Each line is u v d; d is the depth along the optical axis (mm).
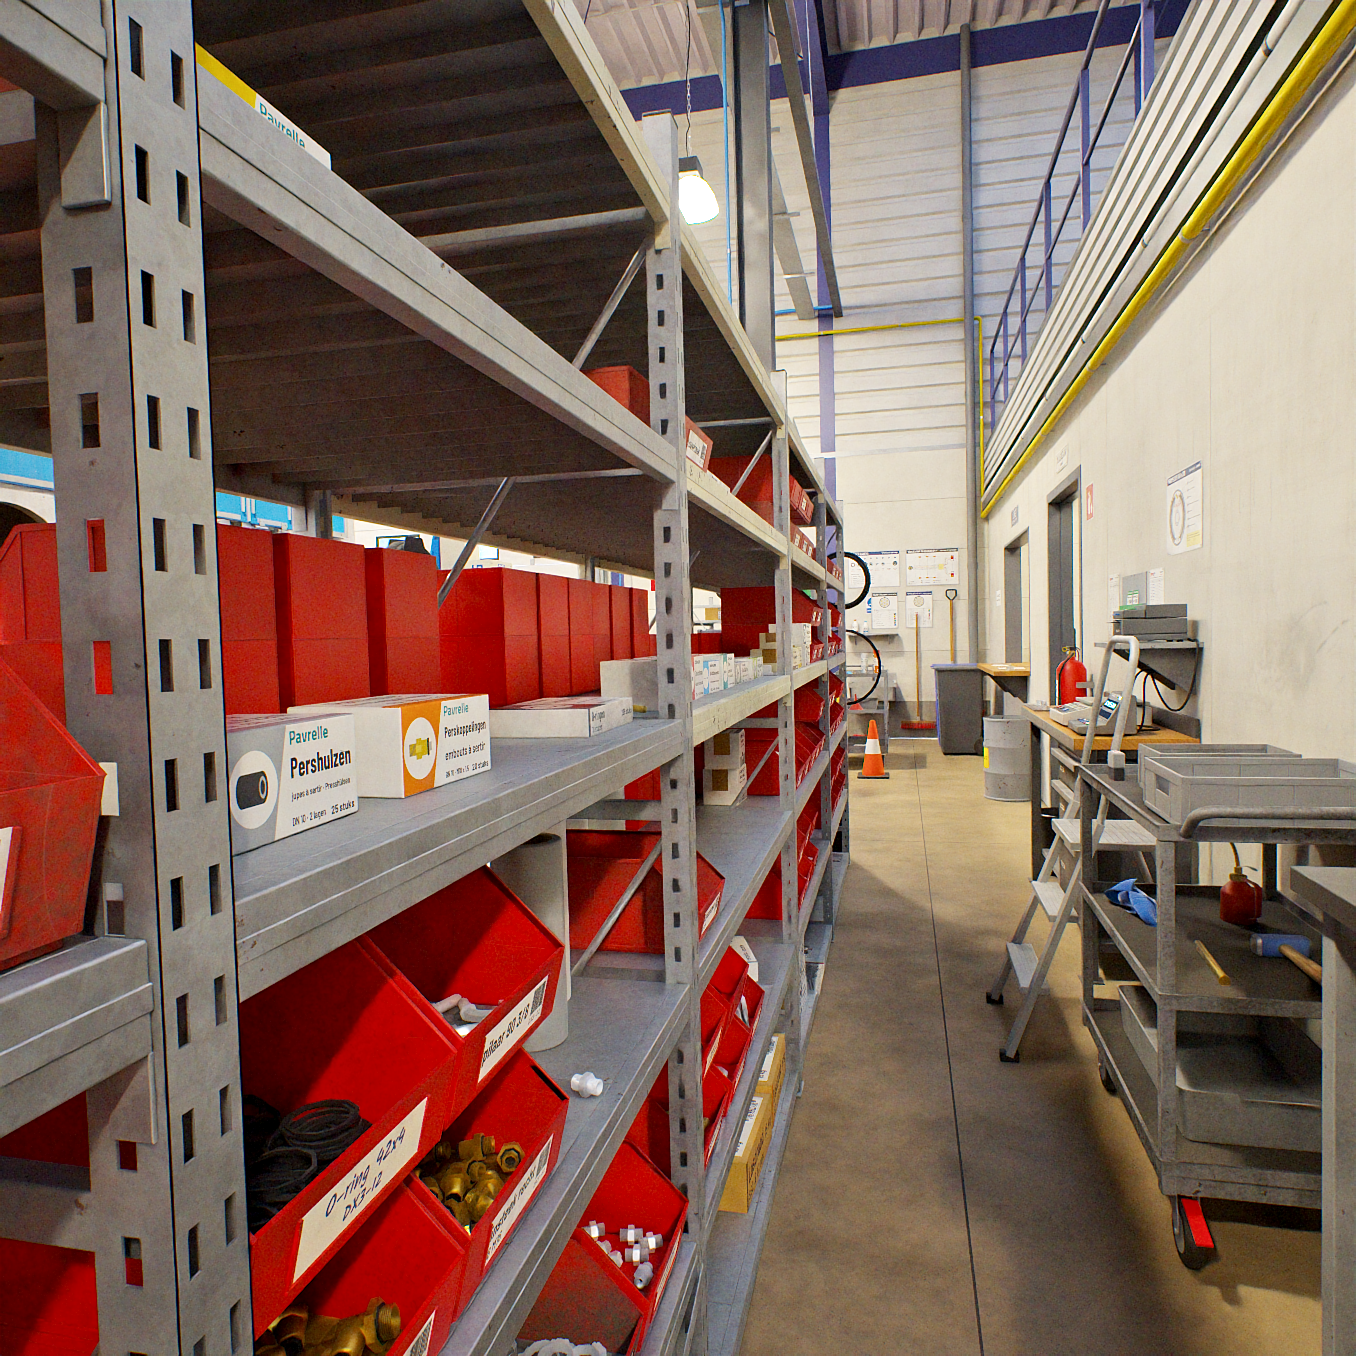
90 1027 350
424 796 712
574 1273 1122
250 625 981
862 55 10932
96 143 364
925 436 10982
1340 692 2219
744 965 1866
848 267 11126
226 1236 430
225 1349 412
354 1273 669
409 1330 579
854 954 3757
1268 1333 1701
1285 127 2474
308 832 586
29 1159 473
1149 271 3577
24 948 346
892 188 10942
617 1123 985
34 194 522
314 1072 670
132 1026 370
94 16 360
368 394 898
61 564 381
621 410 1043
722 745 2701
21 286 617
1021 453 7275
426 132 1117
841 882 4583
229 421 1021
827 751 3869
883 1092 2628
